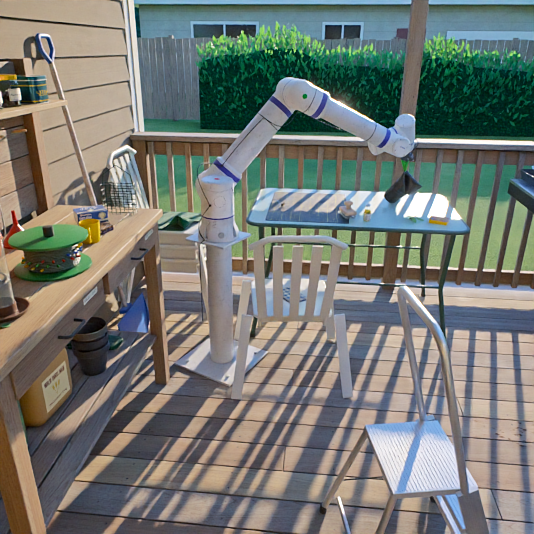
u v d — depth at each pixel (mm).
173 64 11294
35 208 2254
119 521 1848
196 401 2477
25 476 1321
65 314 1449
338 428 2310
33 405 1821
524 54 10500
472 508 1452
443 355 1238
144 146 3424
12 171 2072
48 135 2398
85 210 2103
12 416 1249
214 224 2425
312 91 2338
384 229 2658
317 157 3356
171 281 3745
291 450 2181
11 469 1279
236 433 2275
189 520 1854
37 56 2257
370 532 1814
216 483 2012
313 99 2342
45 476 1669
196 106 11602
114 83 3128
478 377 2679
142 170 3491
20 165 2125
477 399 2510
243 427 2311
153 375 2672
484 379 2663
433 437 1640
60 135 2506
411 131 2671
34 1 2222
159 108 11707
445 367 1251
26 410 1828
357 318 3253
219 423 2334
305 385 2602
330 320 2930
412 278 3620
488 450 2191
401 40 10637
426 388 2588
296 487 1997
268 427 2312
